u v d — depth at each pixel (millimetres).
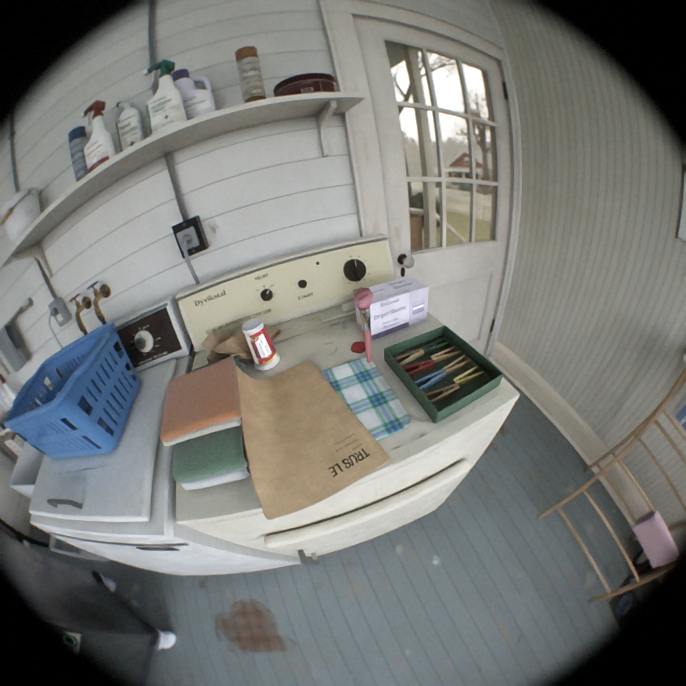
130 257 617
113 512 255
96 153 279
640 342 485
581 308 807
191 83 309
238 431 354
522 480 923
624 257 475
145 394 513
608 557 329
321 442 385
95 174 298
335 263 706
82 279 559
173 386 400
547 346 1105
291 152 617
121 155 308
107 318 688
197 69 311
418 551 807
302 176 679
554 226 800
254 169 617
